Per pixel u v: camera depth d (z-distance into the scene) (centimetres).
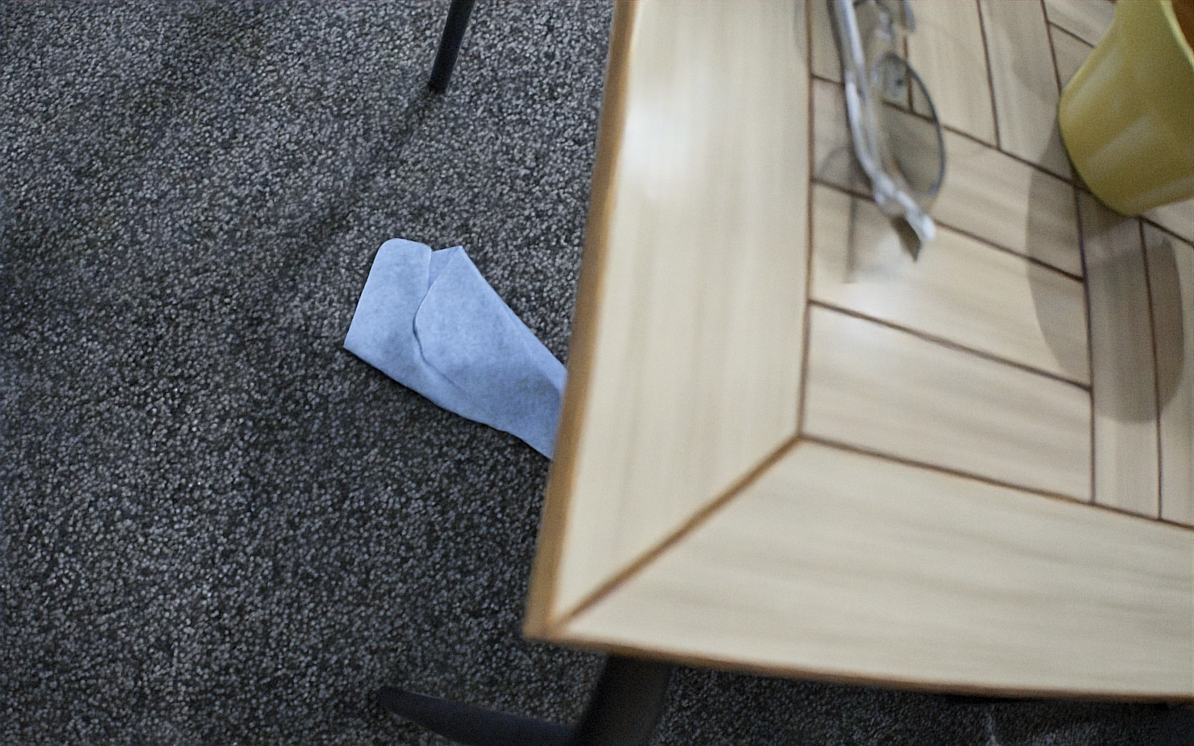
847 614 28.2
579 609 27.4
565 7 124.1
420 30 119.1
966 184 34.2
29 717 88.3
